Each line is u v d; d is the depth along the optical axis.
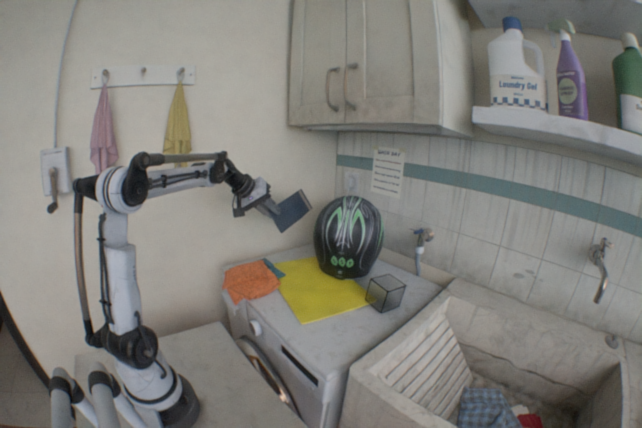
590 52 0.266
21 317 0.421
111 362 0.426
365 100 0.646
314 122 0.827
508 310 0.548
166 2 0.571
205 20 0.680
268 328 0.635
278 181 1.034
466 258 0.741
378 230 0.800
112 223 0.302
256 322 0.680
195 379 0.457
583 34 0.260
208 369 0.495
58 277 0.544
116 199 0.274
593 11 0.152
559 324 0.417
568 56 0.258
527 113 0.363
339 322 0.627
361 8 0.579
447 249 0.800
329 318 0.644
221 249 0.940
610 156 0.288
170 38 0.631
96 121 0.533
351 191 1.146
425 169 0.837
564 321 0.419
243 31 0.777
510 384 0.466
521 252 0.578
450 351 0.577
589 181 0.373
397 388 0.455
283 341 0.581
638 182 0.220
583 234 0.399
